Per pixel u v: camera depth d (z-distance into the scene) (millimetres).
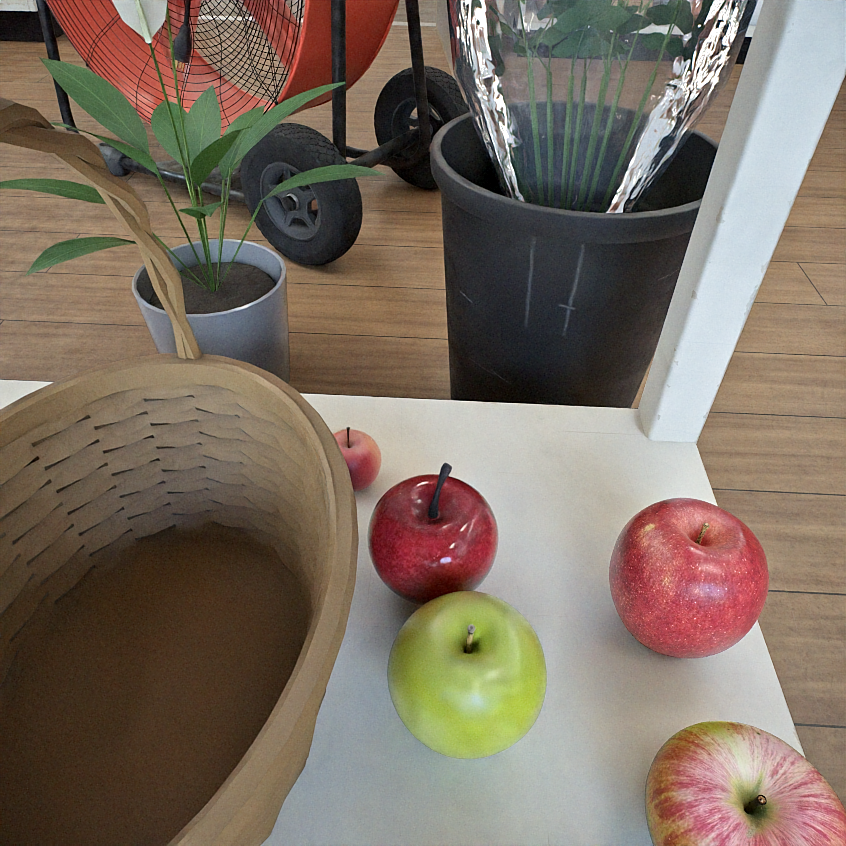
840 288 1068
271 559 424
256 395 378
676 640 350
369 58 1146
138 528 426
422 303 1017
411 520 370
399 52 1999
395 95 1214
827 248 1164
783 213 392
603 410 542
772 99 352
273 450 391
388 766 341
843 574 672
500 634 318
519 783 336
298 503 383
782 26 332
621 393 673
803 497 746
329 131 1525
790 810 275
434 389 870
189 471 423
